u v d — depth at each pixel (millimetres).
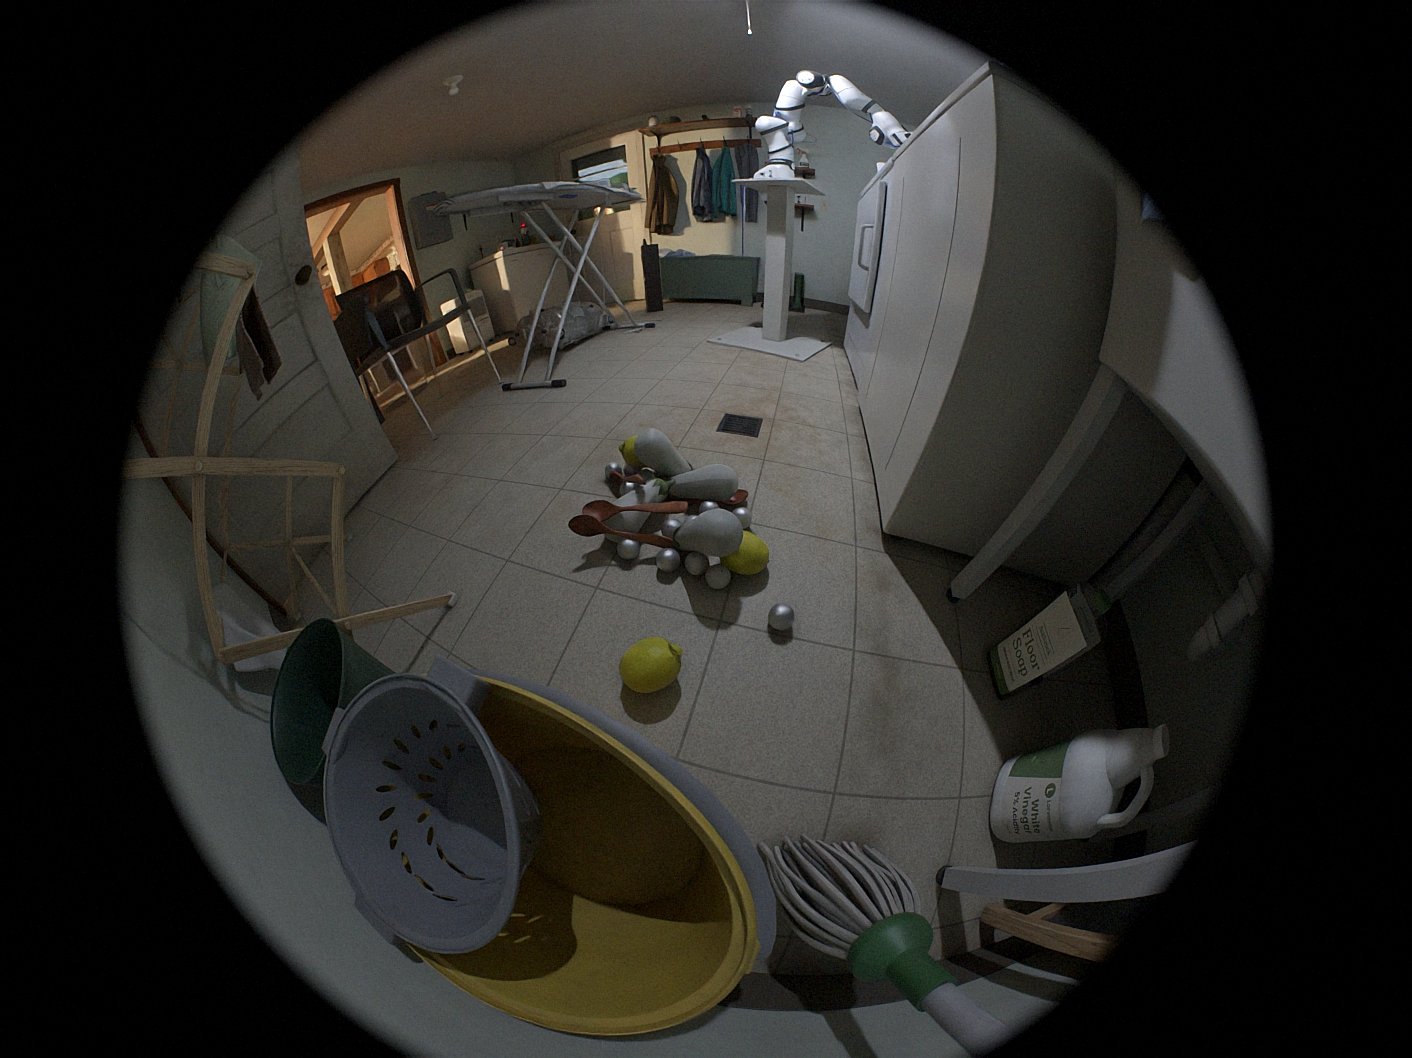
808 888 184
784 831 320
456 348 2059
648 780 177
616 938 170
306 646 218
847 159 1083
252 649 137
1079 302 126
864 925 114
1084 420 180
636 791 361
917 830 285
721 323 1782
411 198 799
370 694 168
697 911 189
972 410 343
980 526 482
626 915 223
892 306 574
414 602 457
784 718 422
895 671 448
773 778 369
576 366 1352
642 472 707
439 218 1164
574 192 759
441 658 193
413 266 1299
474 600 559
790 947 201
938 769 337
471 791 229
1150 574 238
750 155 1252
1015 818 206
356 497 813
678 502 561
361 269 1935
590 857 297
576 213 1014
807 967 172
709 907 175
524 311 2250
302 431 510
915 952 65
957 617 494
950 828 272
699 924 162
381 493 845
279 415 391
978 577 440
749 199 1656
